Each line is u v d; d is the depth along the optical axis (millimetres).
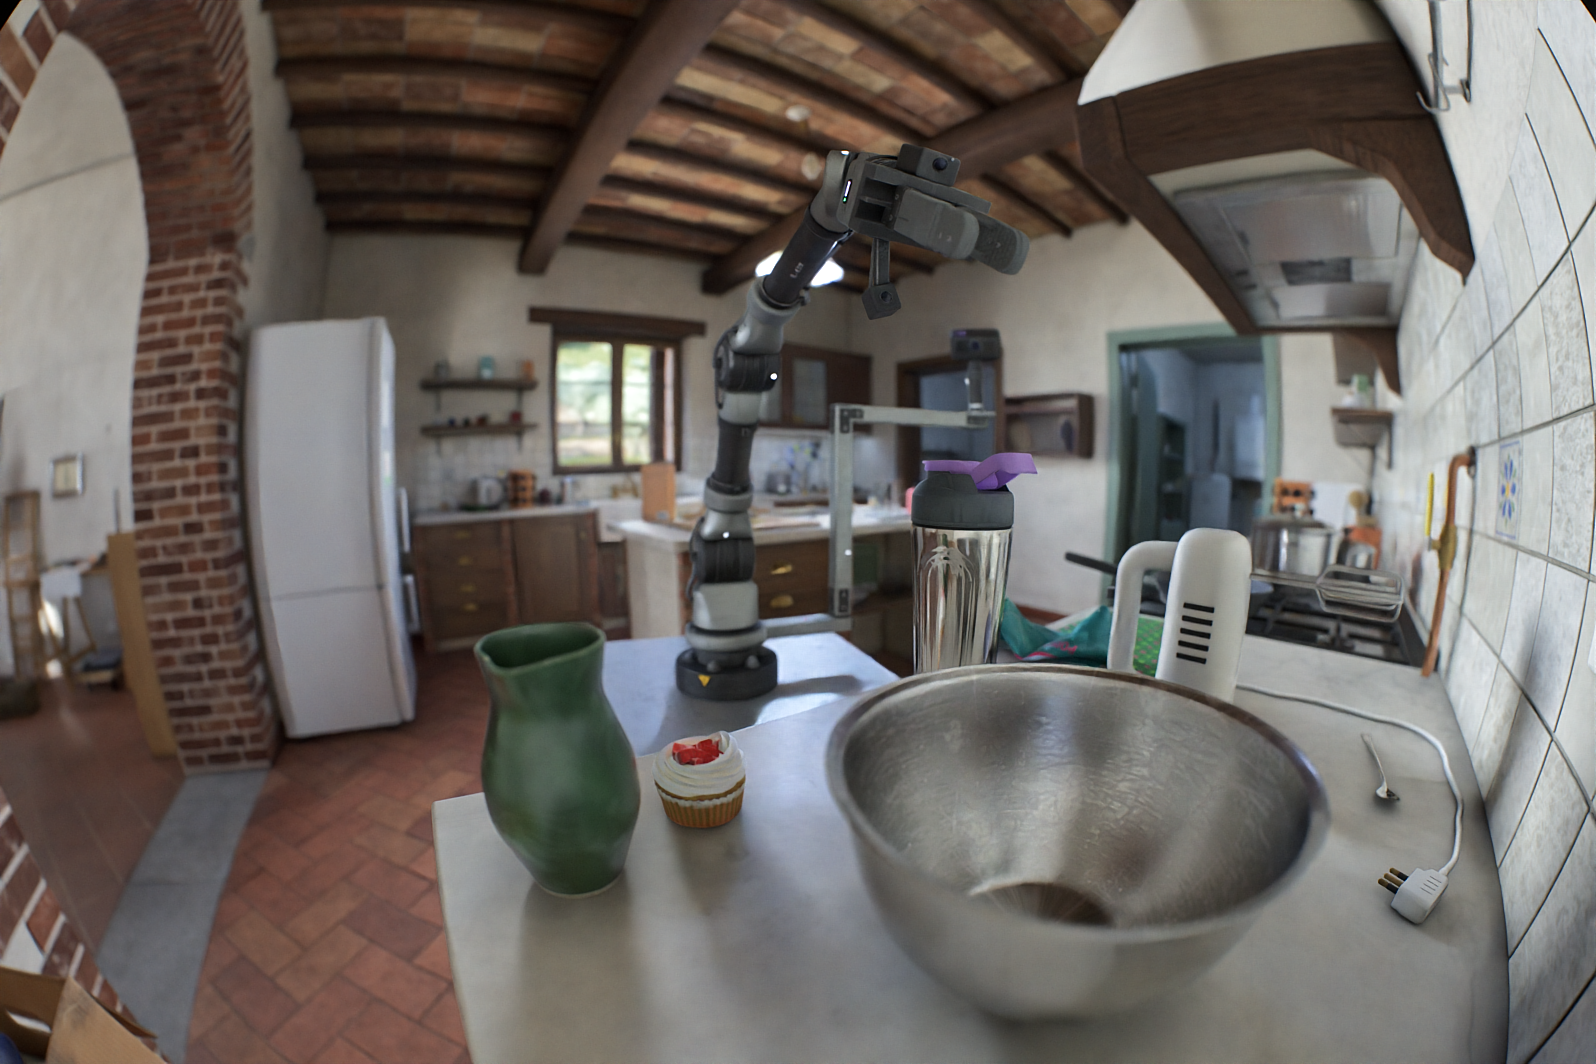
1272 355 2426
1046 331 3727
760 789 389
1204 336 2777
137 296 1750
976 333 931
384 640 2020
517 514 3319
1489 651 252
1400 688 414
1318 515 2009
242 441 1602
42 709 1060
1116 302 3235
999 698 311
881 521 2419
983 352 928
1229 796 210
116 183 1290
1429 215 285
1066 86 1709
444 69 1460
